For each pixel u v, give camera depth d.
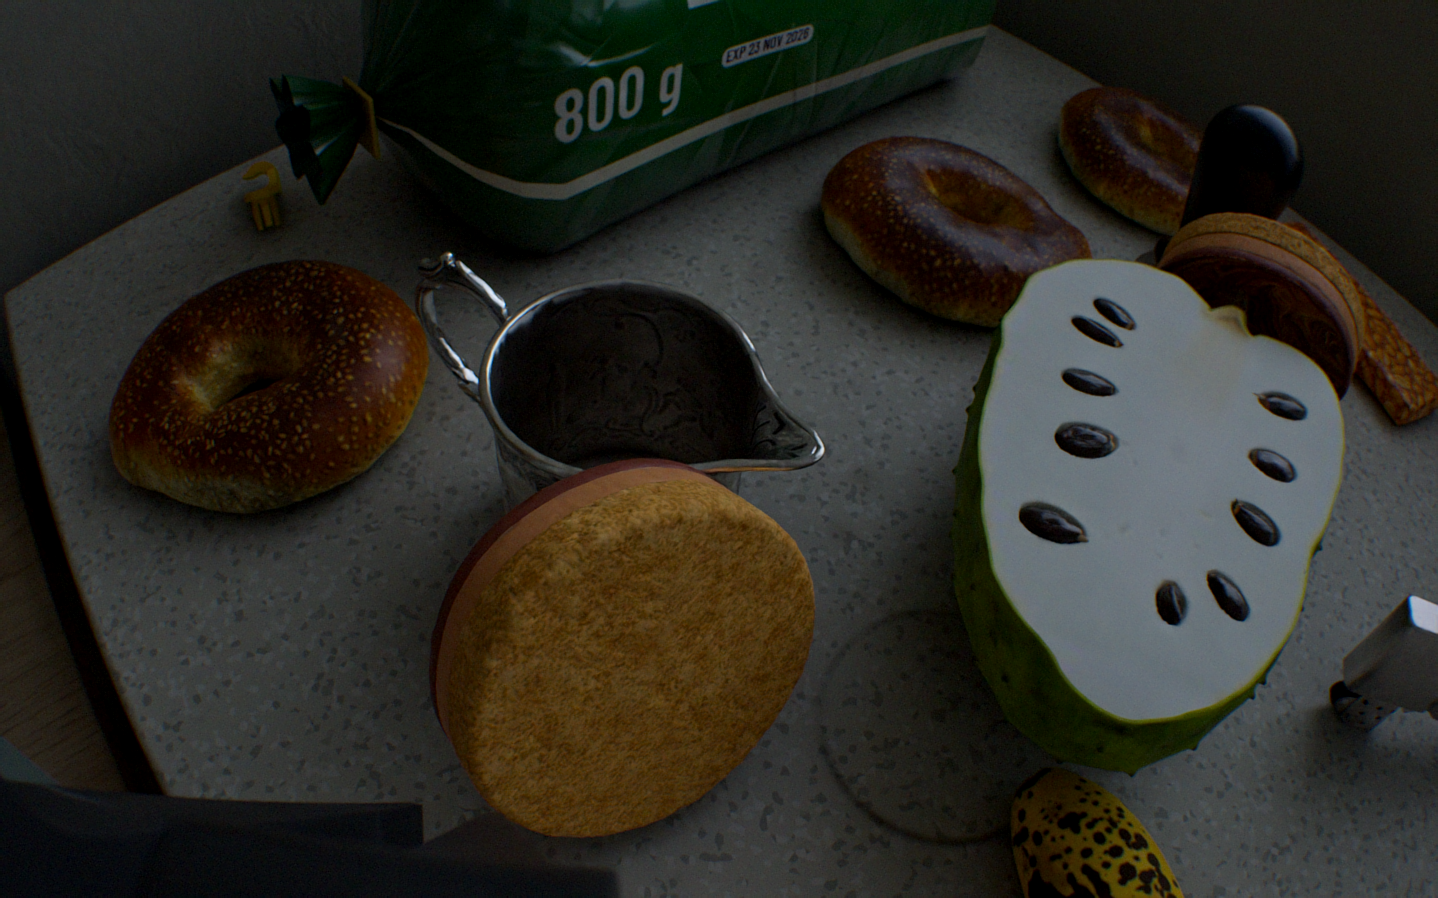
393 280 0.316
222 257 0.319
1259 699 0.243
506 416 0.229
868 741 0.228
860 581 0.257
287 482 0.239
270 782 0.202
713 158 0.345
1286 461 0.218
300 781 0.204
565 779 0.177
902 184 0.330
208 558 0.239
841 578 0.258
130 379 0.247
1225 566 0.196
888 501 0.276
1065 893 0.180
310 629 0.230
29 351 0.280
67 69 0.286
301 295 0.266
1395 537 0.289
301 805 0.083
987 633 0.194
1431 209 0.405
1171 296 0.257
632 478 0.175
